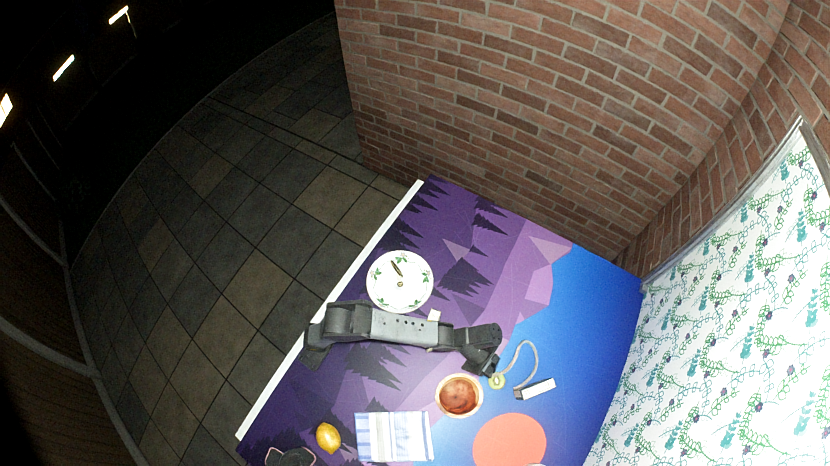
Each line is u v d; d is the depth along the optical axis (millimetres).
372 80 1676
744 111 651
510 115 1414
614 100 1058
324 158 2528
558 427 806
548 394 869
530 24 1002
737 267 512
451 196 1261
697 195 936
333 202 2294
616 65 939
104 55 3995
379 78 1641
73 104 3552
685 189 1068
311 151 2573
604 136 1211
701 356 516
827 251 193
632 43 829
